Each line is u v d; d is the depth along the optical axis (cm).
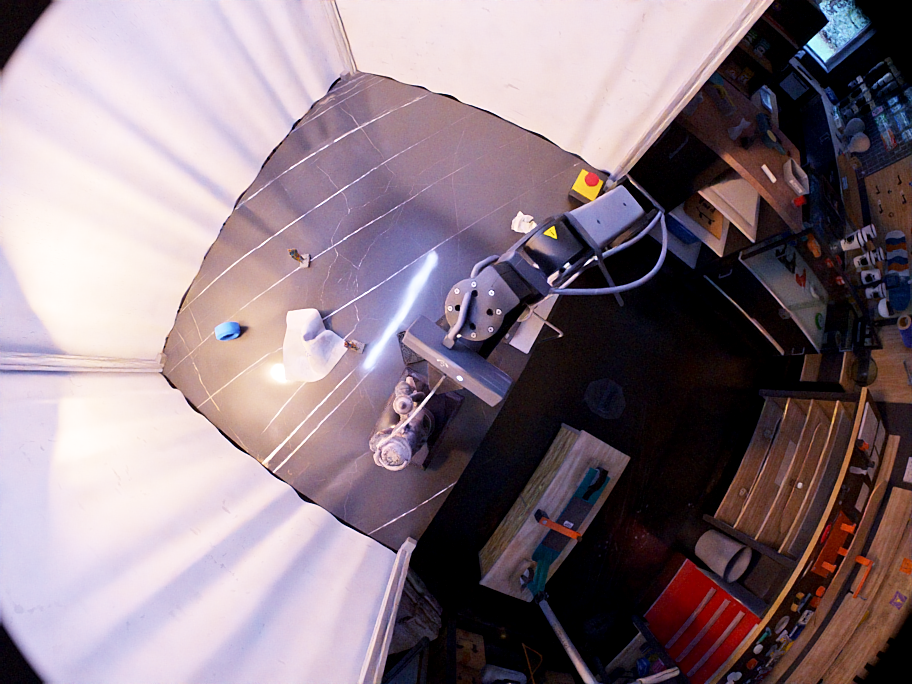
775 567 115.4
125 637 15.8
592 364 165.6
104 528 27.0
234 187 80.6
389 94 86.8
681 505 159.9
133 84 30.5
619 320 167.0
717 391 164.2
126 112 33.8
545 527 131.2
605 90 57.1
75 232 36.3
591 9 38.2
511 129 85.7
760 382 164.3
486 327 30.8
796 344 137.7
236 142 69.9
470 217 83.8
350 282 82.8
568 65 56.0
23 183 18.7
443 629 155.3
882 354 92.2
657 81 45.8
